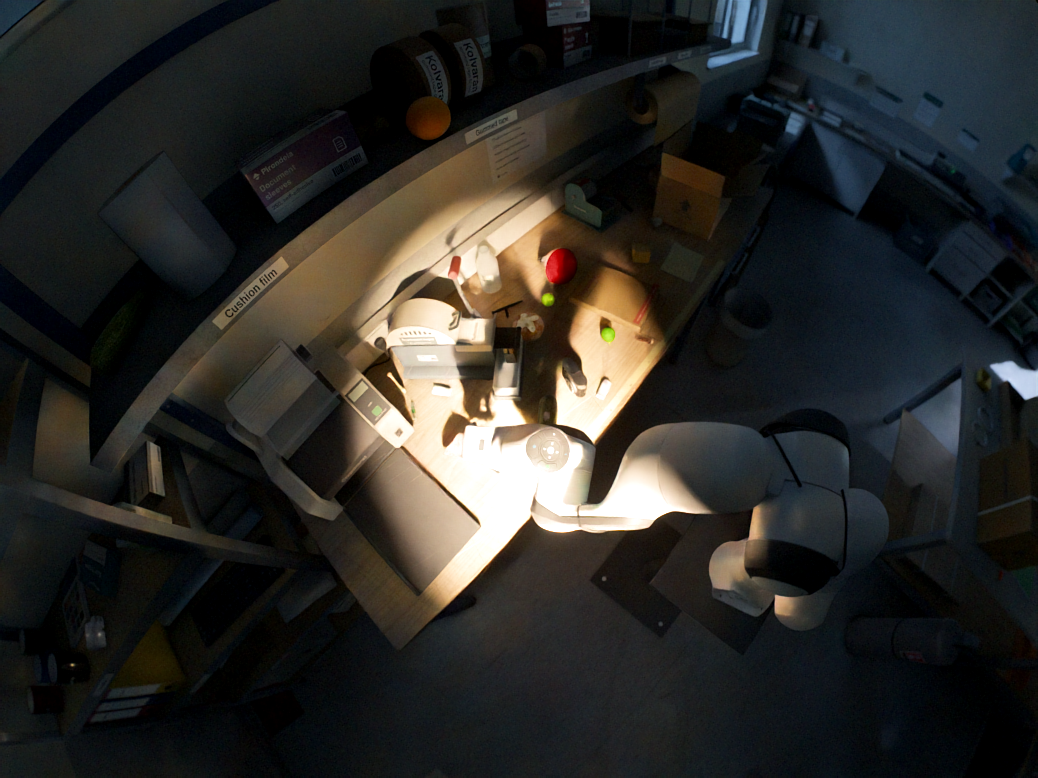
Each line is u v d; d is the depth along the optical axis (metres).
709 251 1.177
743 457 0.307
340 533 0.884
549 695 1.327
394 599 0.795
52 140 0.198
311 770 1.181
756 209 1.278
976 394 0.846
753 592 0.663
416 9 0.531
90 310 0.414
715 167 1.201
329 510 0.846
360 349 1.023
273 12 0.358
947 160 1.487
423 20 0.562
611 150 1.354
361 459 0.854
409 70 0.444
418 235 1.011
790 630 1.260
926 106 1.342
